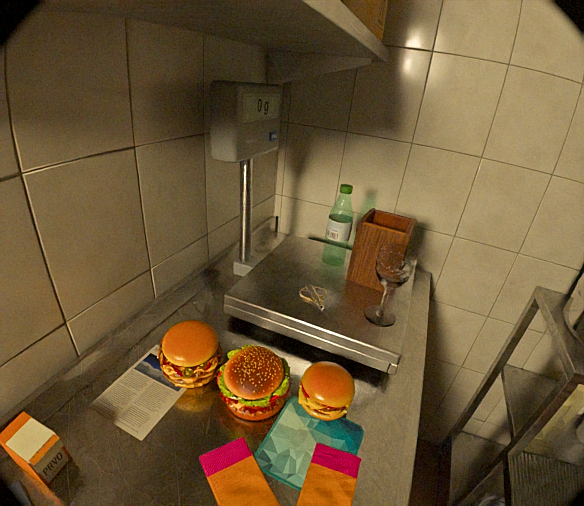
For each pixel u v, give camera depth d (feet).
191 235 2.516
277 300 2.294
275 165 3.626
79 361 1.705
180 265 2.489
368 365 2.068
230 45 2.268
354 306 2.326
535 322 3.294
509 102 2.562
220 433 1.656
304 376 1.813
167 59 1.777
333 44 1.955
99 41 1.353
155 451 1.520
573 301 2.474
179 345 1.803
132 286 2.060
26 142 1.201
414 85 2.804
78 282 1.654
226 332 2.330
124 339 2.009
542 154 2.627
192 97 2.080
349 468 1.542
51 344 1.574
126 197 1.817
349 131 3.212
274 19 1.333
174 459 1.500
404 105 2.913
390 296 2.487
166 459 1.494
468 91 2.655
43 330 1.510
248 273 2.567
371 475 1.532
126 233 1.892
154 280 2.249
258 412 1.697
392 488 1.478
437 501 3.907
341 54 2.491
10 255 1.266
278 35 1.816
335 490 1.440
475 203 3.044
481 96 2.631
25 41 1.031
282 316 2.171
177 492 1.365
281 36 1.847
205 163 2.431
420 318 2.709
